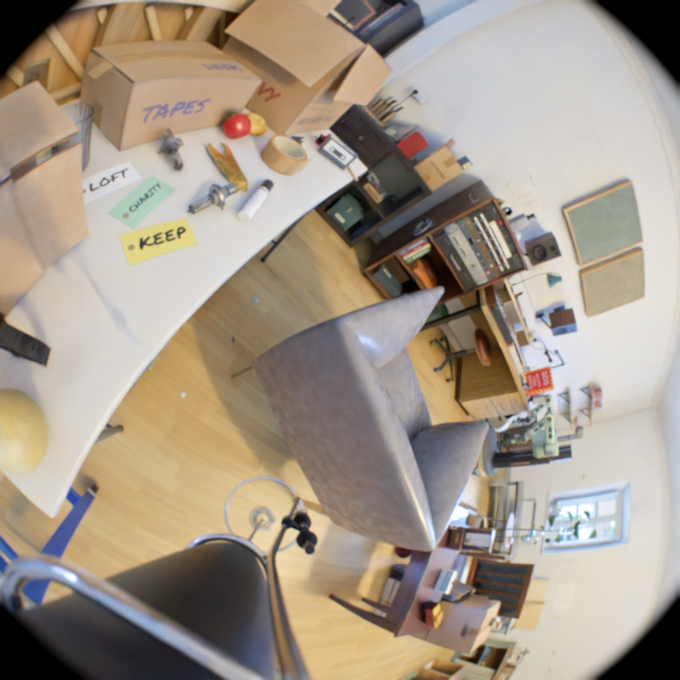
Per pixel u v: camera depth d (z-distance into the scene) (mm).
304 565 896
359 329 521
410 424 926
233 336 1047
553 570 1588
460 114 1101
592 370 2035
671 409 1134
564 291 1666
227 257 332
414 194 1488
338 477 615
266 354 683
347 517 663
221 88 267
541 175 1143
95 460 528
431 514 561
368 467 527
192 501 720
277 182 448
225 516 173
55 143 64
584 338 1847
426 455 752
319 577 912
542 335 2100
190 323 929
